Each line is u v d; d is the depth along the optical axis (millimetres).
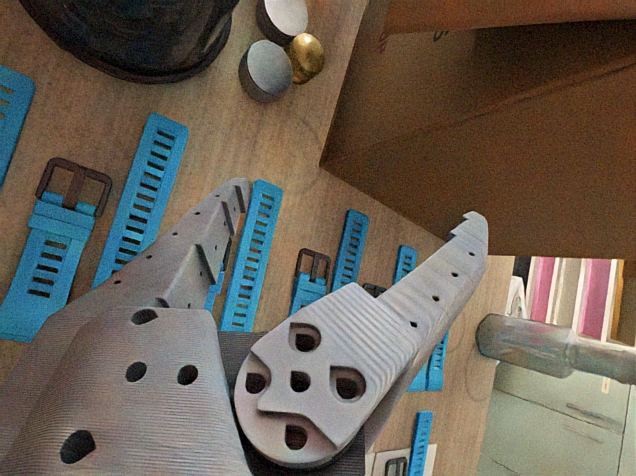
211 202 103
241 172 209
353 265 258
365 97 215
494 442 1744
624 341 1582
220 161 202
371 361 51
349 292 63
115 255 168
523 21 96
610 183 157
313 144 238
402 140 178
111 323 56
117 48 141
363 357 51
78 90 161
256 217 211
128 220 170
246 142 210
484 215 237
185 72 170
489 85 136
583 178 160
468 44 153
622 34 100
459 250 88
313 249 242
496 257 383
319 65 213
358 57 240
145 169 173
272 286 225
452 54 160
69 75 159
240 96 207
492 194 203
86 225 158
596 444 1413
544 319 1879
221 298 205
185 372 51
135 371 52
